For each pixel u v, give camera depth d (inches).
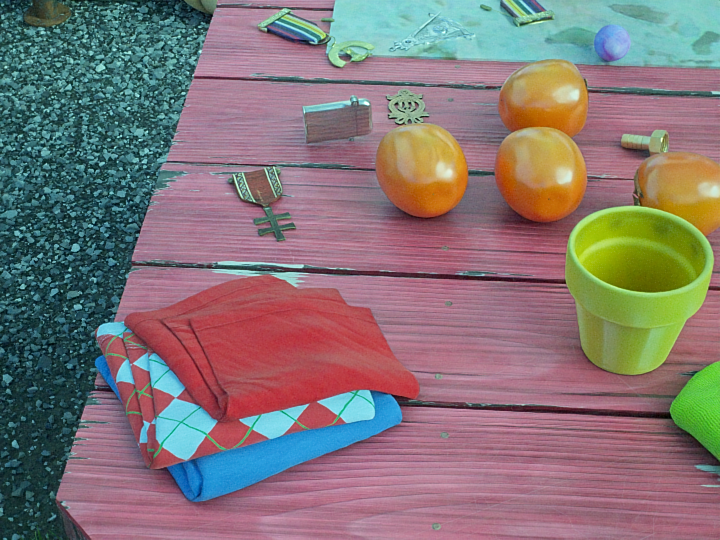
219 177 46.07
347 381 36.04
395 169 42.61
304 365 36.41
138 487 35.29
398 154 42.64
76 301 83.17
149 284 41.67
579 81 45.86
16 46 107.17
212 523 34.34
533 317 40.39
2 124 98.36
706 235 42.21
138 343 38.35
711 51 52.23
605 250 38.86
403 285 41.57
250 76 51.21
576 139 47.74
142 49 106.80
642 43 52.73
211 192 45.40
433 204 42.67
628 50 51.21
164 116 99.07
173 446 34.72
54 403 76.26
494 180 45.86
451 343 39.52
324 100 49.80
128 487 35.29
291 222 43.96
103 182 92.94
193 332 38.00
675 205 41.14
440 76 51.10
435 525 34.24
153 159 95.06
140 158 95.16
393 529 34.17
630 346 37.25
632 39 52.97
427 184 42.18
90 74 103.60
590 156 46.92
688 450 36.21
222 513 34.60
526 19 53.68
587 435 36.66
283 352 37.08
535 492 35.09
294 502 34.87
